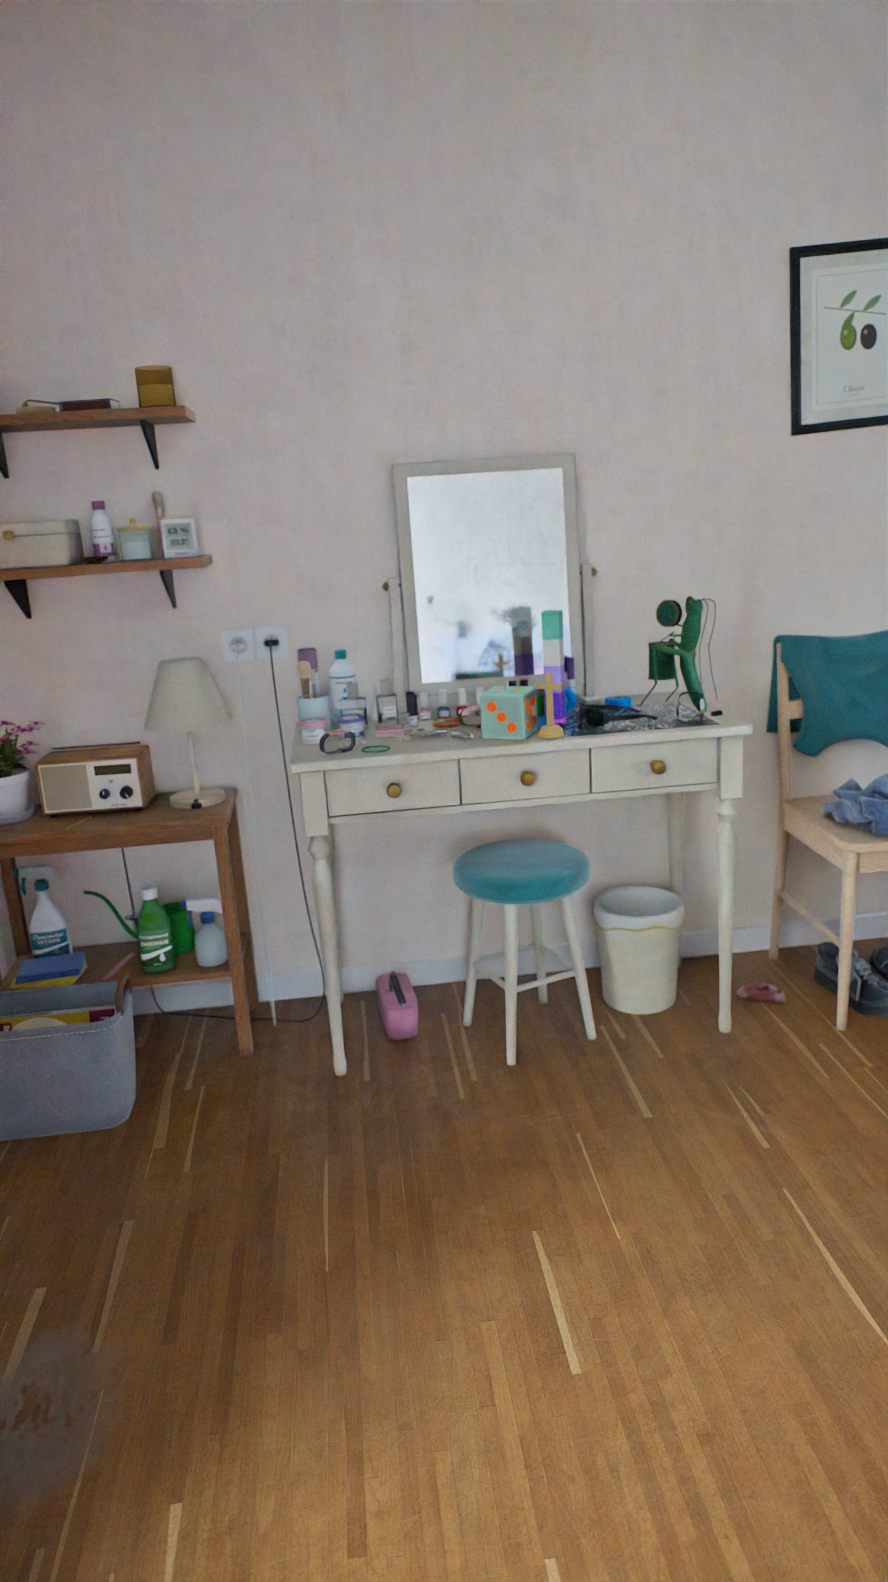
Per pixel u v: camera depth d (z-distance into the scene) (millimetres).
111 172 2269
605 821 2772
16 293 2308
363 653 2590
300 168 2306
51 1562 1312
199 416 2412
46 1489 1412
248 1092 2351
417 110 2303
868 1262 1727
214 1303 1727
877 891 2912
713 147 2387
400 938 2792
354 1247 1837
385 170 2326
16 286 2304
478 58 2290
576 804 2751
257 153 2290
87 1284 1788
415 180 2337
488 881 2308
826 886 2891
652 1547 1284
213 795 2479
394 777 2235
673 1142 2076
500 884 2294
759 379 2528
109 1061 2191
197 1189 2023
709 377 2514
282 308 2374
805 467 2593
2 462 2358
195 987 2754
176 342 2367
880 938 2932
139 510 2449
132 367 2371
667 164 2385
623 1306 1666
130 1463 1443
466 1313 1672
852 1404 1464
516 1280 1736
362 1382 1552
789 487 2601
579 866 2358
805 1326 1604
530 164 2354
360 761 2187
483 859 2424
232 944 2436
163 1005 2757
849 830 2435
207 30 2222
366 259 2367
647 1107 2199
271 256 2344
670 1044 2442
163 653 2538
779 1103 2184
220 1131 2209
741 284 2468
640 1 2297
